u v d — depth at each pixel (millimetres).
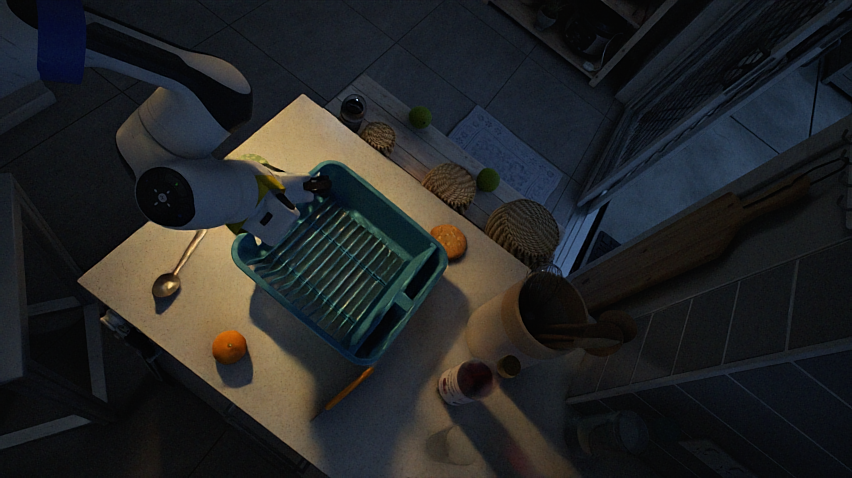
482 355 1046
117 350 1620
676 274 1034
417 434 974
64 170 1809
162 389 1616
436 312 1102
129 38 504
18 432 1340
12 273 868
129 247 943
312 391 943
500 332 959
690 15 2820
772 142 3534
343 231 1111
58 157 1822
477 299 1152
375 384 988
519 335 909
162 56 527
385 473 924
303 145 1174
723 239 949
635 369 960
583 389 1078
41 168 1785
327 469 894
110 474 1476
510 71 2903
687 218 1131
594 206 2552
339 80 2435
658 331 978
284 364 946
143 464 1513
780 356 680
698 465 993
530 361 961
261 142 1139
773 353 698
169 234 979
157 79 532
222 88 577
